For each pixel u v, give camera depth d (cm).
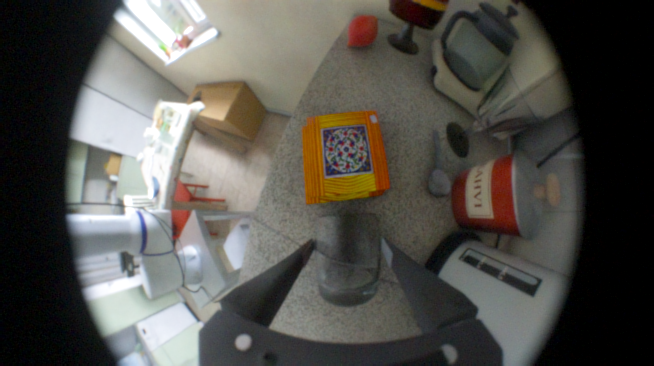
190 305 116.2
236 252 89.8
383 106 22.2
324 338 18.3
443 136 20.2
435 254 17.0
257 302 5.3
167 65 58.9
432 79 21.8
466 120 19.7
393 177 20.6
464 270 10.9
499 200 8.4
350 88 23.4
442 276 13.8
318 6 28.1
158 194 50.8
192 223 50.8
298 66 62.0
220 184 127.3
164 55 52.7
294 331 19.1
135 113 66.2
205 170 133.7
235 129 106.5
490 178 10.1
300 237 21.2
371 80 23.2
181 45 46.3
